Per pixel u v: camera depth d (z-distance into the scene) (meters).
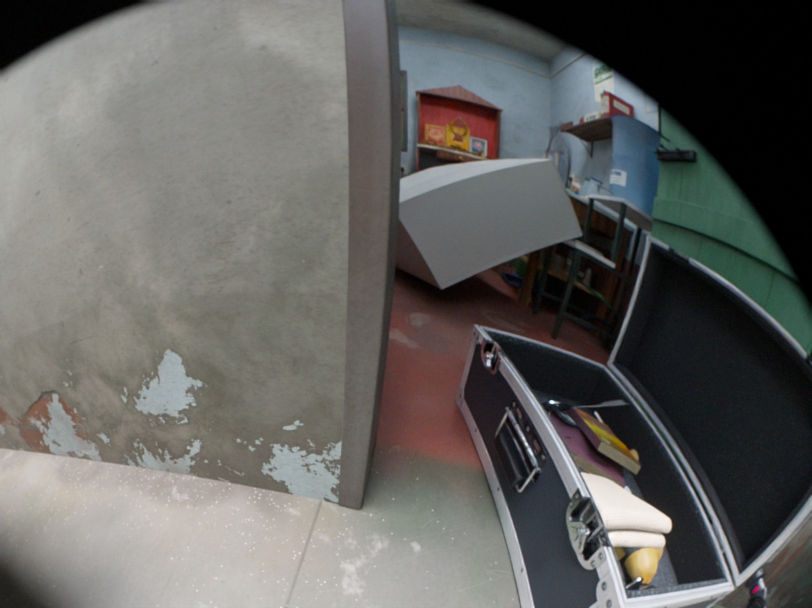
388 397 0.666
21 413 0.527
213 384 0.390
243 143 0.141
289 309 0.289
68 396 0.459
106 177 0.157
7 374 0.433
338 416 0.386
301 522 0.499
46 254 0.233
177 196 0.190
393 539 0.479
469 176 0.556
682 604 0.211
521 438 0.399
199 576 0.456
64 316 0.322
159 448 0.519
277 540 0.484
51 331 0.345
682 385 0.298
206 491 0.537
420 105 0.885
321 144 0.138
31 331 0.345
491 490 0.519
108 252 0.244
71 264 0.253
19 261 0.233
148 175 0.165
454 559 0.458
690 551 0.292
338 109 0.103
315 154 0.147
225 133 0.130
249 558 0.469
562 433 0.469
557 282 1.506
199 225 0.219
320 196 0.183
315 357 0.329
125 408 0.458
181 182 0.176
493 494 0.512
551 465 0.342
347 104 0.096
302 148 0.143
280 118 0.116
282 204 0.195
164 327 0.330
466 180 0.559
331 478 0.475
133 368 0.390
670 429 0.337
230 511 0.514
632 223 0.482
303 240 0.224
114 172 0.154
